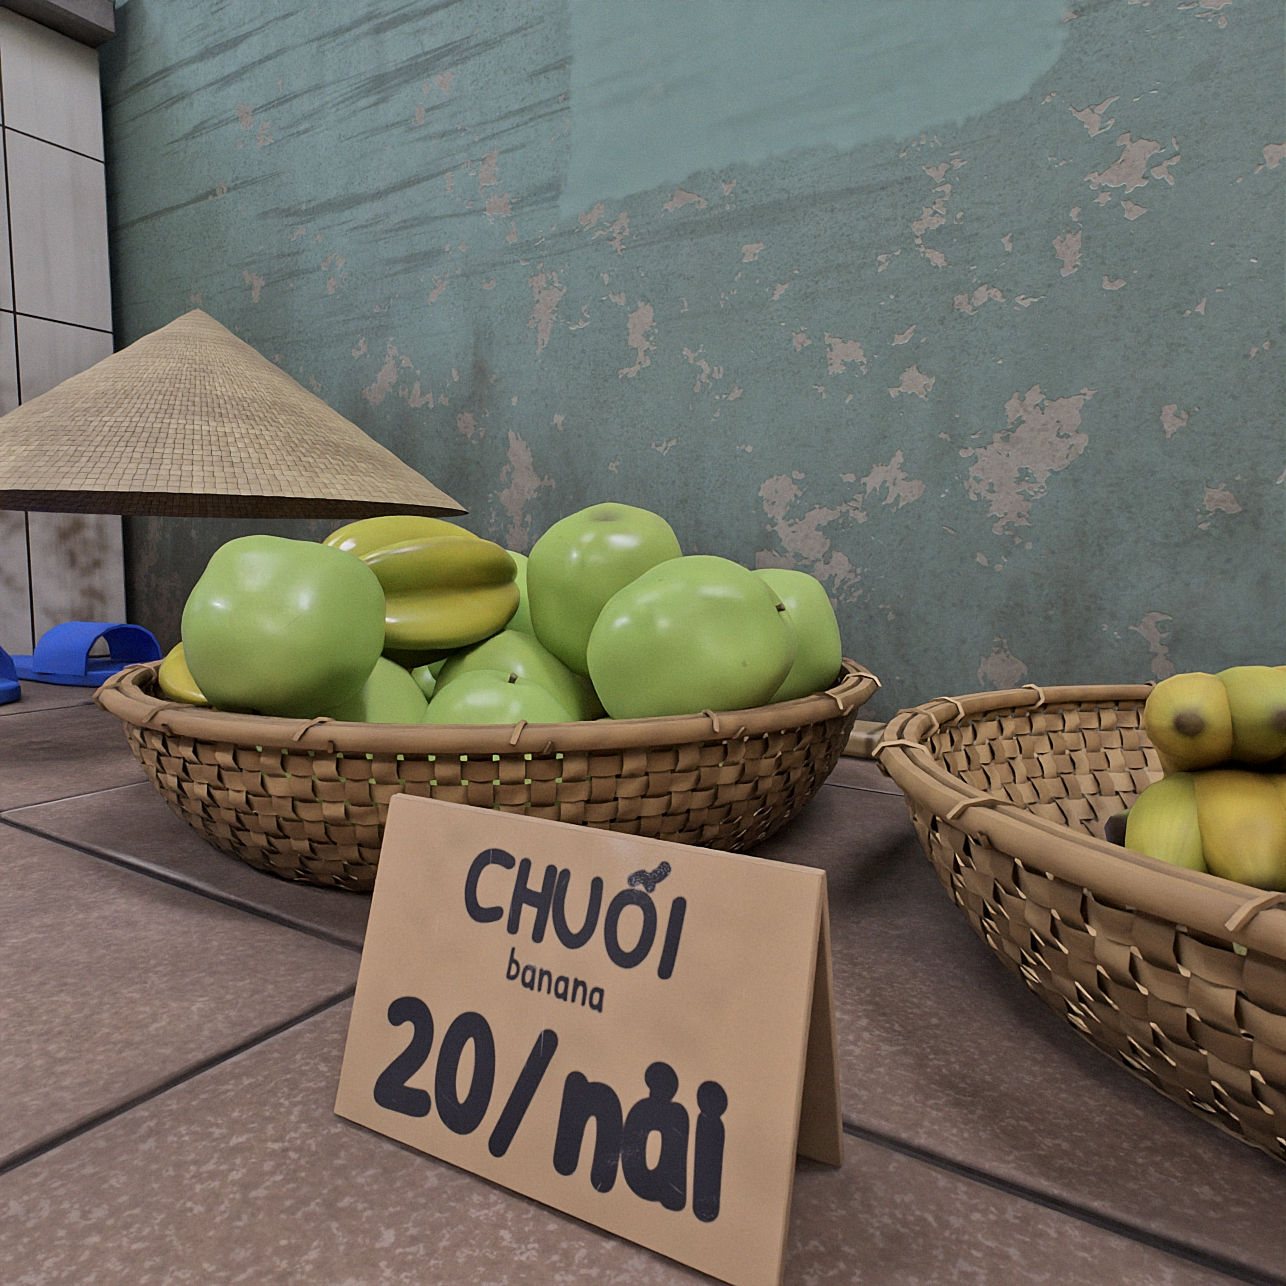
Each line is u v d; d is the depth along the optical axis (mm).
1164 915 176
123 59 1084
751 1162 165
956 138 581
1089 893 350
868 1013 261
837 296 631
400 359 869
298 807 316
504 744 293
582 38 730
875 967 290
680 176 691
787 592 436
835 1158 194
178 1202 184
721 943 175
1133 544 544
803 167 638
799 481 657
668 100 692
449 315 831
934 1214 182
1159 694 316
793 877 171
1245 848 284
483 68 787
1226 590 520
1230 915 165
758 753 341
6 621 1023
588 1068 183
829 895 352
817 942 169
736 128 663
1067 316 554
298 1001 266
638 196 712
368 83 865
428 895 210
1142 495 539
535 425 786
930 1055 240
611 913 188
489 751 294
